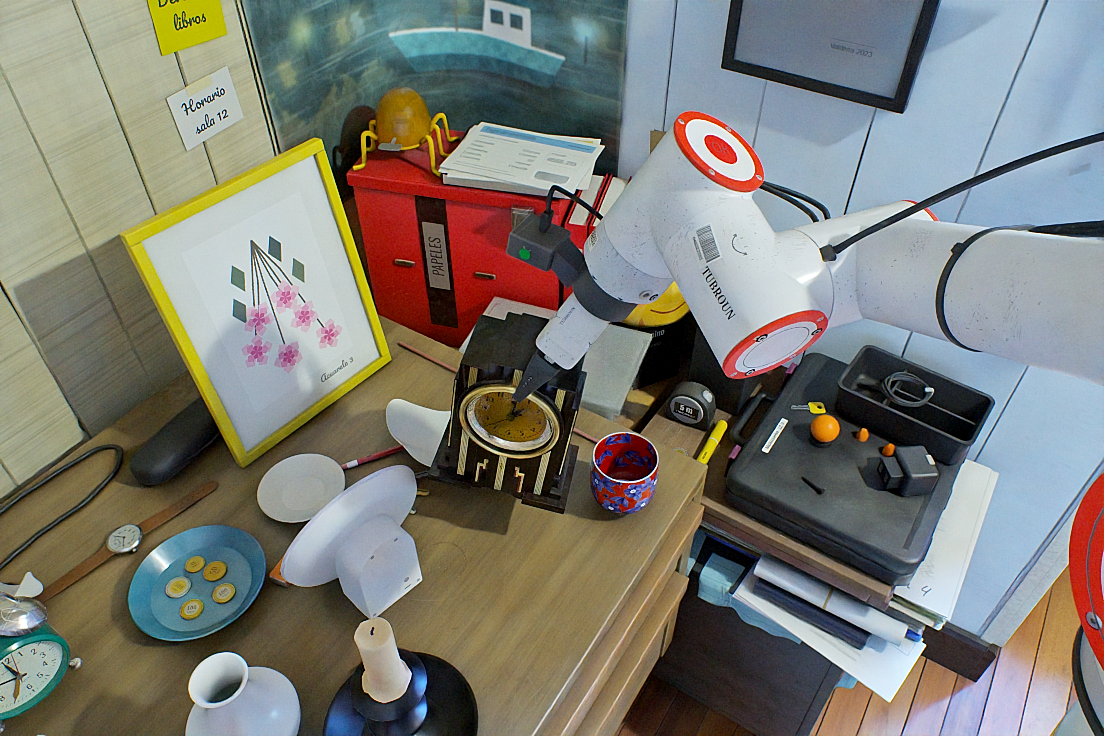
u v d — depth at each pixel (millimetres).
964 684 1599
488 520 979
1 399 1001
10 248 941
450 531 968
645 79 1232
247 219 939
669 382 1421
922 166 1085
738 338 554
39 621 763
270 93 1163
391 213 1307
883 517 1096
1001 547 1392
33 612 762
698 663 1412
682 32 1157
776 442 1190
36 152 926
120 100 985
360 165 1273
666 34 1171
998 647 1543
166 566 925
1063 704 1571
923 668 1625
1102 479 246
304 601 902
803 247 575
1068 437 1203
